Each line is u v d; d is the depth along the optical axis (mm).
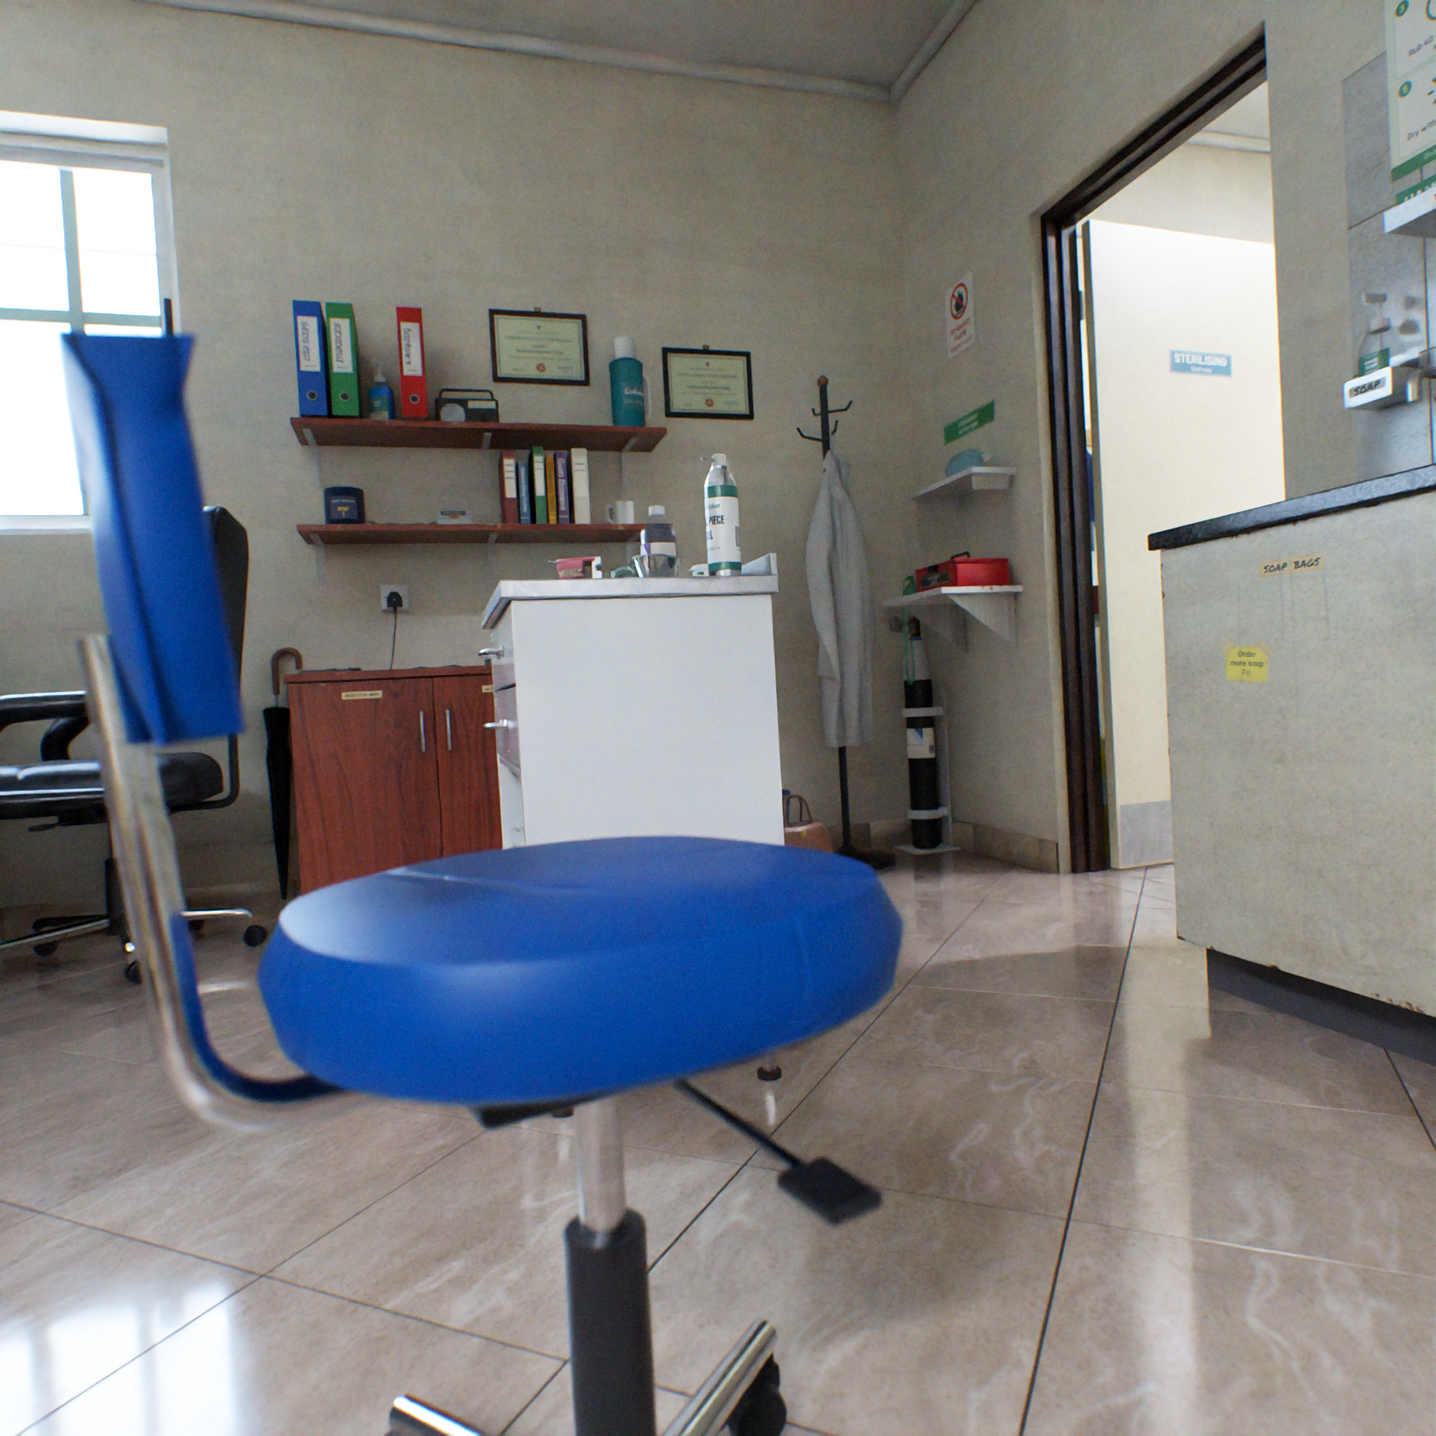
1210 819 1795
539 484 3213
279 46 3173
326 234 3217
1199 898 1832
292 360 3190
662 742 1497
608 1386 574
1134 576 3096
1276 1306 950
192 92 3101
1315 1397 830
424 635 3313
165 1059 469
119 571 376
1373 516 1454
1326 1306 946
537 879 576
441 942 444
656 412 3542
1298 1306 948
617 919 460
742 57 3545
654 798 1494
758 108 3648
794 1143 1349
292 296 3189
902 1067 1597
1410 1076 1456
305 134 3197
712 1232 1136
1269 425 3287
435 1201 1244
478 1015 411
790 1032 461
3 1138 1511
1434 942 1403
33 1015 2162
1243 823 1722
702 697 1515
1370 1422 799
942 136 3510
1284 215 2174
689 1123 1431
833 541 3337
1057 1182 1206
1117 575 3073
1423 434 1897
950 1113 1416
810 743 3723
